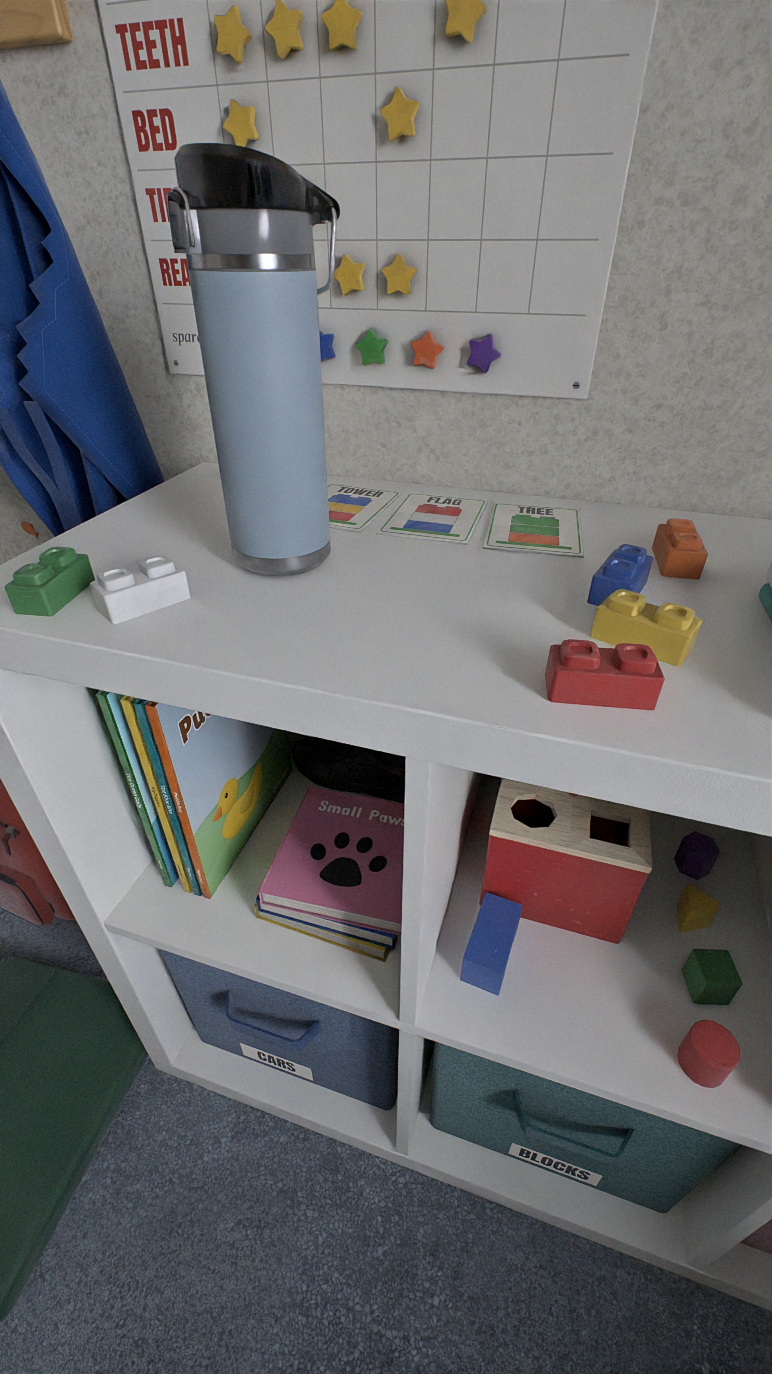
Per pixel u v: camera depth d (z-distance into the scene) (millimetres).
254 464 413
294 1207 757
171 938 630
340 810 688
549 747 322
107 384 635
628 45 431
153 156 561
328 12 460
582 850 564
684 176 465
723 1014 568
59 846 568
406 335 581
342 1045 722
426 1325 675
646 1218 720
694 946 624
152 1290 697
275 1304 688
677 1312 683
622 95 446
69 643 396
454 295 551
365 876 615
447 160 498
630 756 309
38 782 524
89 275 649
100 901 634
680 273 498
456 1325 675
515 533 540
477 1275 707
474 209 511
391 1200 763
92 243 629
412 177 511
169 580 426
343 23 461
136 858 682
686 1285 701
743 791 300
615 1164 679
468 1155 770
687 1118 502
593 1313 682
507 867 609
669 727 325
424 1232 738
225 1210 755
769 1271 683
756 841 715
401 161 507
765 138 441
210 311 365
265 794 760
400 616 422
